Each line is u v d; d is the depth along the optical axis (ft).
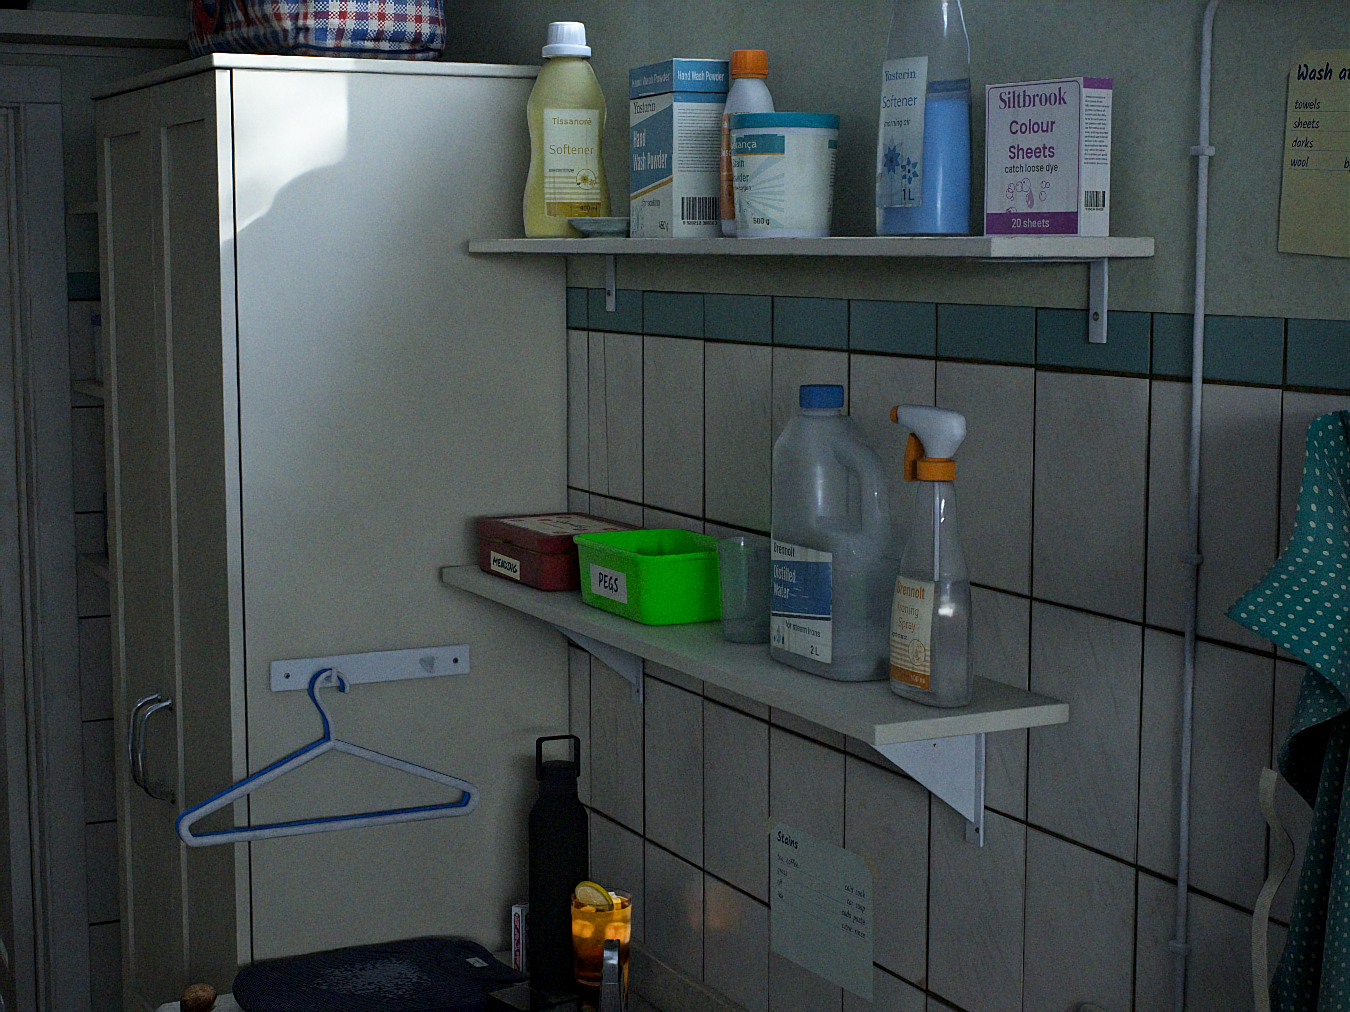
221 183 8.524
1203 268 5.642
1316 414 5.327
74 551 13.957
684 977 8.470
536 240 8.176
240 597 8.735
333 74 8.671
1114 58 5.943
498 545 8.564
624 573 7.599
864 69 7.070
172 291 9.342
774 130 6.862
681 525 8.409
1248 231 5.511
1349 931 4.789
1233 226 5.560
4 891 15.063
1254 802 5.604
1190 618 5.751
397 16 9.177
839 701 6.268
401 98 8.808
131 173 9.888
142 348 9.879
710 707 8.271
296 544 8.809
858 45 7.095
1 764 14.651
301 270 8.698
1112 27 5.944
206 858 9.351
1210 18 5.562
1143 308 5.892
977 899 6.749
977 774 6.673
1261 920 5.172
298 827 8.774
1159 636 5.905
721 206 7.455
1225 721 5.686
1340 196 5.210
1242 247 5.534
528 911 9.018
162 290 9.389
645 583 7.482
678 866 8.592
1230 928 5.710
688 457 8.325
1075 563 6.219
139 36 12.939
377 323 8.864
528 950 9.036
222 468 8.682
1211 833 5.758
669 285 8.389
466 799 9.161
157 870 10.174
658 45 8.364
